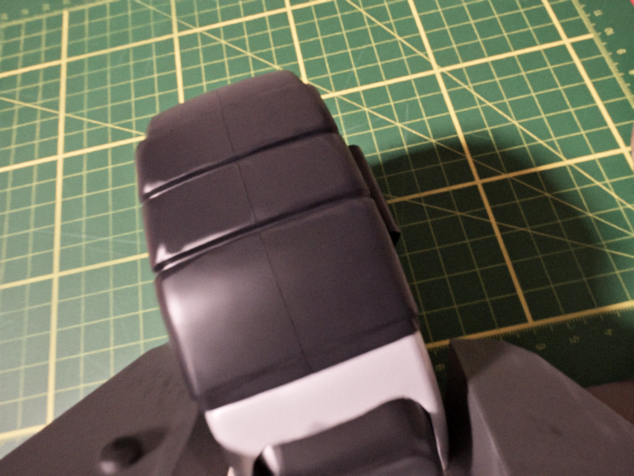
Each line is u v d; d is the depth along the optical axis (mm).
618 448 67
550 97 173
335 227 70
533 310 145
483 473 73
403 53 189
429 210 162
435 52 187
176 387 81
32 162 188
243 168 77
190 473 71
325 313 68
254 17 206
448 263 154
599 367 137
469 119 174
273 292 68
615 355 137
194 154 80
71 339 158
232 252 70
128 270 165
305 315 68
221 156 79
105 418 74
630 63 175
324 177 74
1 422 150
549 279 148
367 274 69
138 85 198
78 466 65
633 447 67
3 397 153
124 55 205
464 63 184
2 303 166
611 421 72
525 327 143
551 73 177
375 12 199
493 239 155
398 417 71
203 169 79
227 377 68
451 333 145
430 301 149
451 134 172
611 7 186
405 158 170
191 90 194
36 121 197
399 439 70
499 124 171
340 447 71
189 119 86
